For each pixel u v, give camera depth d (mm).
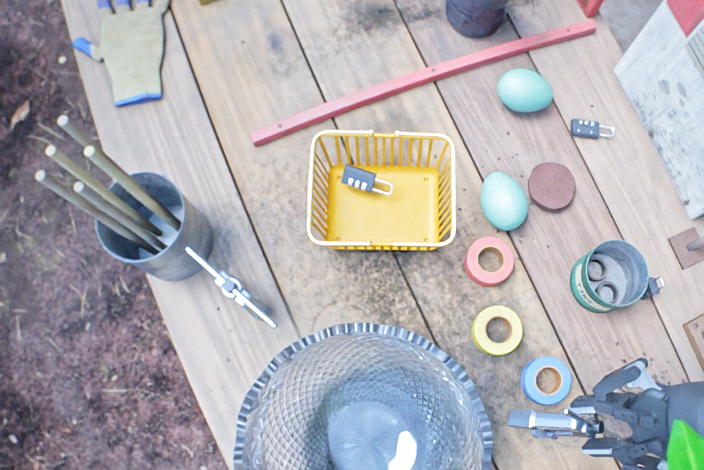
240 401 652
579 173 782
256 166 684
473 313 728
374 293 701
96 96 642
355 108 720
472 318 726
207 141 672
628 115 811
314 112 692
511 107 741
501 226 710
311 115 690
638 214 796
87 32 645
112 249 546
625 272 771
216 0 691
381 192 692
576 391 747
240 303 584
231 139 679
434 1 761
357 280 698
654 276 791
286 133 691
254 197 680
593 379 754
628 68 777
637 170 803
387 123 728
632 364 528
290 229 686
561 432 627
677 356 794
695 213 795
